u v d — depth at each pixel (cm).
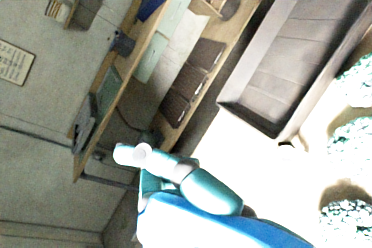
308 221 46.2
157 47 175.3
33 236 264.5
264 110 65.0
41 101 227.6
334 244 37.2
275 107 62.3
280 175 54.5
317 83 48.6
